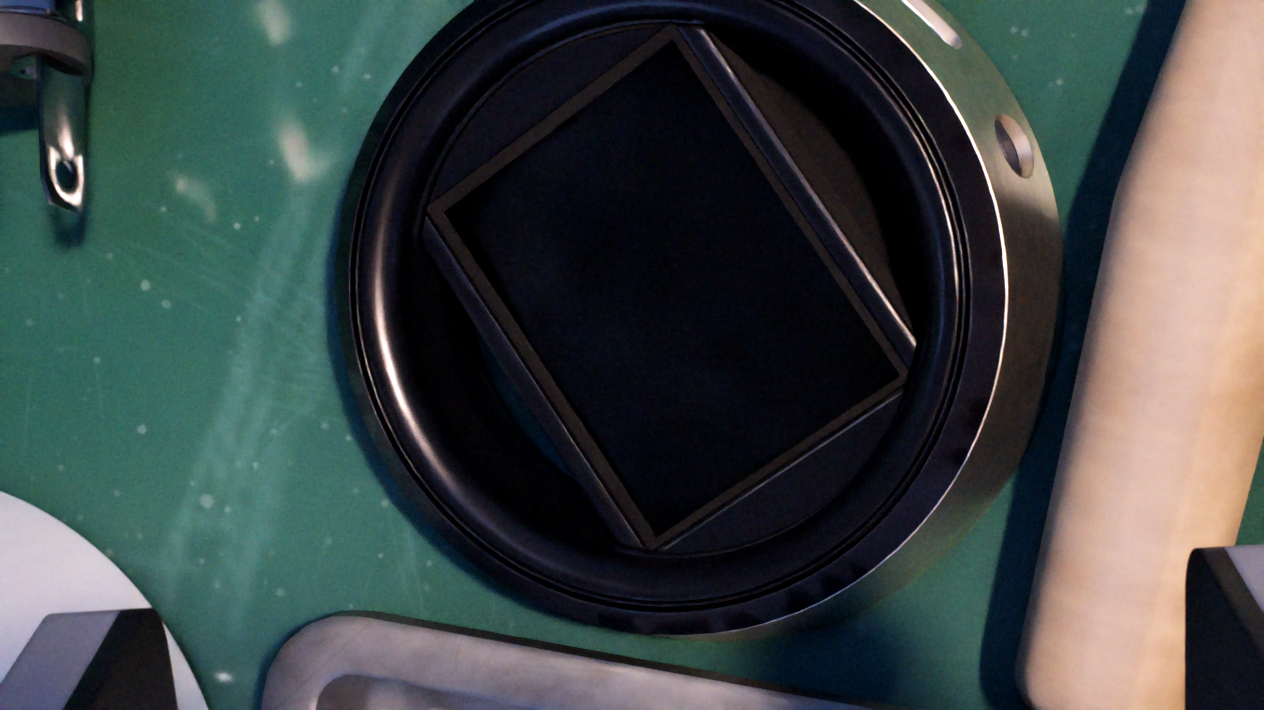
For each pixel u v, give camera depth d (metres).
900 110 0.223
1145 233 0.217
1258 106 0.213
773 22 0.227
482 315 0.245
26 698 0.132
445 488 0.243
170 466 0.275
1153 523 0.219
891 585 0.242
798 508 0.235
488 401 0.255
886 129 0.225
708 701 0.238
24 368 0.281
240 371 0.271
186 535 0.275
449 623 0.265
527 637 0.261
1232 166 0.213
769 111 0.236
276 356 0.269
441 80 0.239
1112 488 0.220
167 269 0.273
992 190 0.224
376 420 0.245
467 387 0.251
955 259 0.223
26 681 0.134
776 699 0.236
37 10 0.242
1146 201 0.217
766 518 0.236
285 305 0.268
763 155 0.234
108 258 0.275
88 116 0.275
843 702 0.234
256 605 0.273
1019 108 0.237
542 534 0.242
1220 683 0.136
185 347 0.273
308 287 0.267
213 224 0.270
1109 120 0.235
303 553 0.270
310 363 0.268
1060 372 0.239
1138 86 0.233
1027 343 0.230
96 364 0.277
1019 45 0.237
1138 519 0.219
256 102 0.267
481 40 0.237
